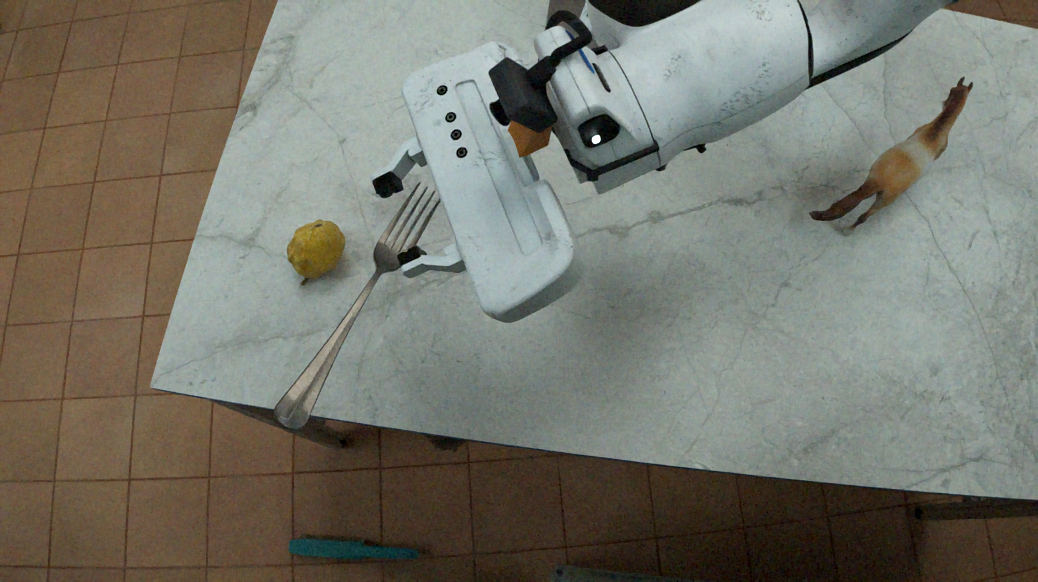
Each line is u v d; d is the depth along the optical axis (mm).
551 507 1445
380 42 929
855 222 801
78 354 1550
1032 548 1402
